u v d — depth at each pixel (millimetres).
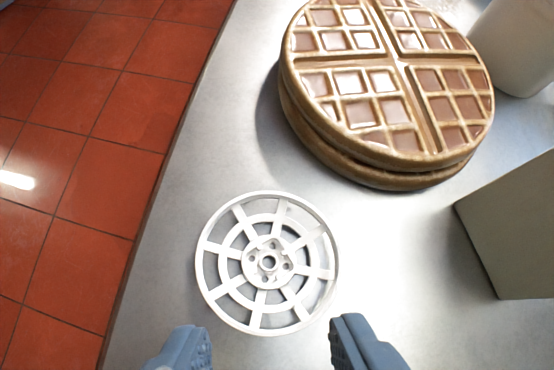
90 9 1401
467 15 317
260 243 204
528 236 171
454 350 197
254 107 249
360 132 203
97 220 1059
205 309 197
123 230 1055
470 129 214
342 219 224
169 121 1207
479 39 271
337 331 86
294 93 216
